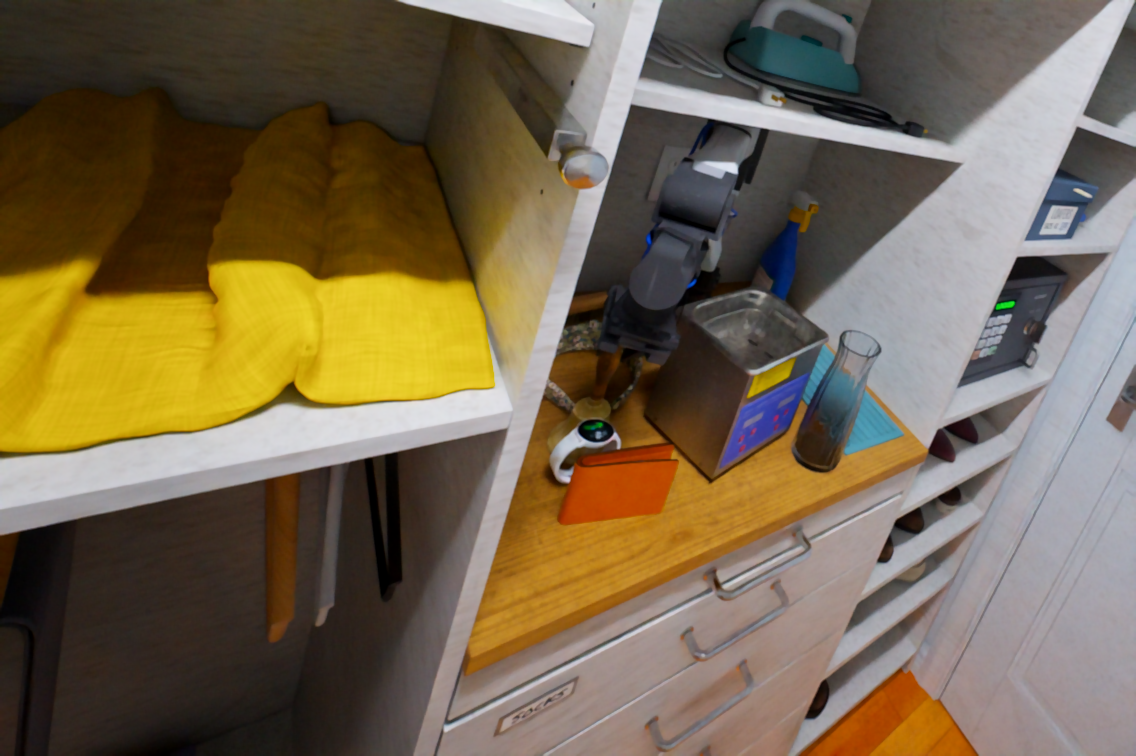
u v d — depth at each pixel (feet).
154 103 1.863
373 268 1.648
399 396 1.387
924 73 3.661
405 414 1.373
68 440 1.052
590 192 1.398
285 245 1.537
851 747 4.358
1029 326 4.103
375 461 2.553
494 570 1.903
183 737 2.962
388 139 2.432
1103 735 4.037
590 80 1.406
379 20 2.365
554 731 2.119
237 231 1.494
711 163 2.329
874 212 3.811
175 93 2.075
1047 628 4.391
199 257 1.517
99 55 1.930
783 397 2.758
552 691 2.014
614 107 1.355
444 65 2.532
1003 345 4.011
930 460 4.038
